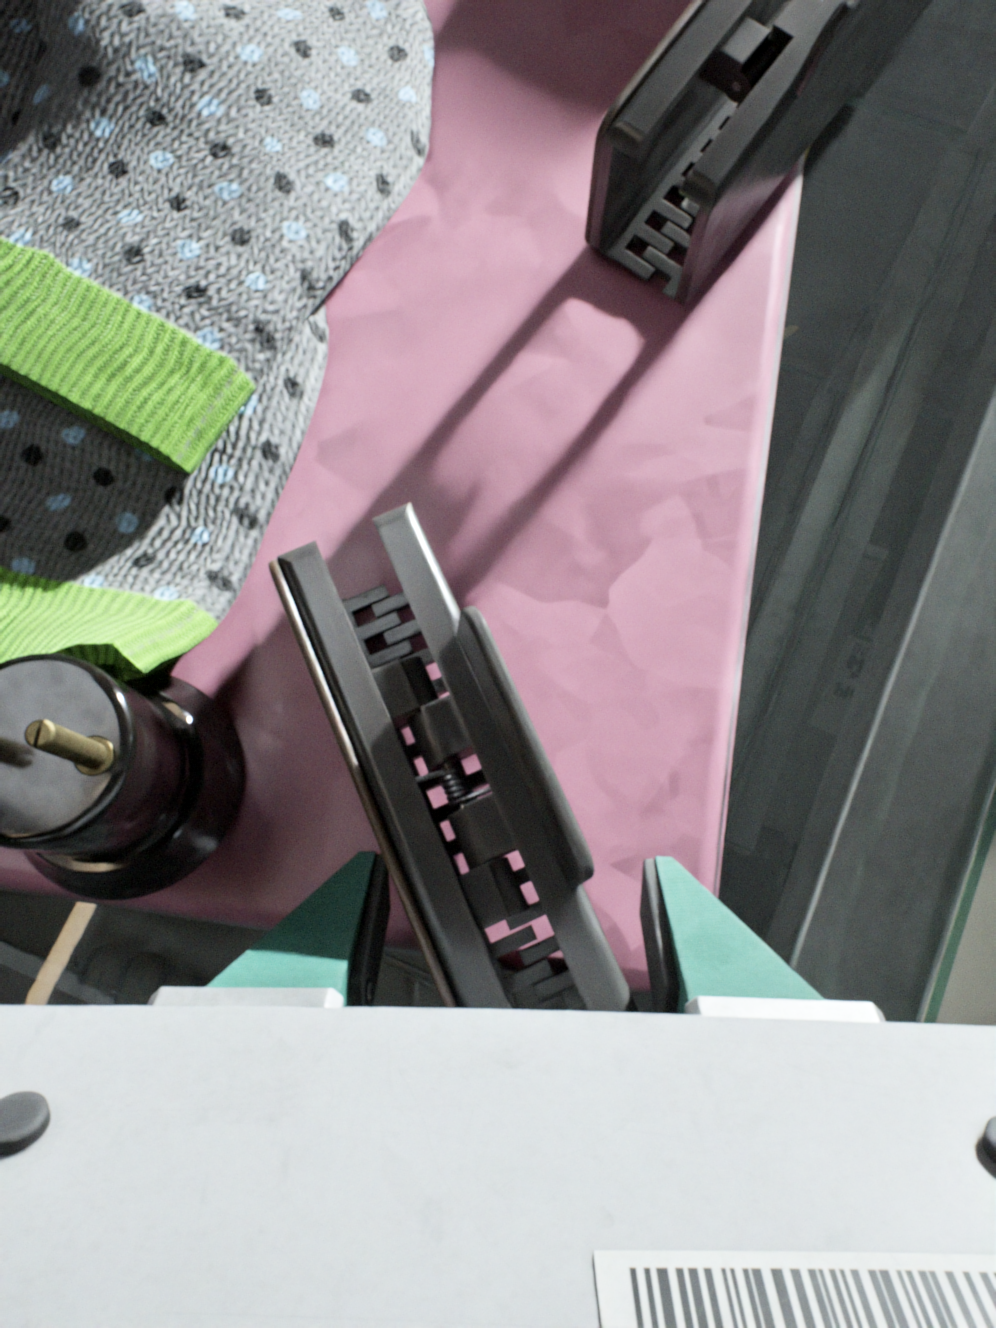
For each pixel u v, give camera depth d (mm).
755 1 191
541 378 213
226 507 198
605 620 200
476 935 152
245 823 192
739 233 213
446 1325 84
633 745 194
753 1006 133
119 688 160
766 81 187
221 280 201
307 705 197
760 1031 111
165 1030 111
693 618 200
